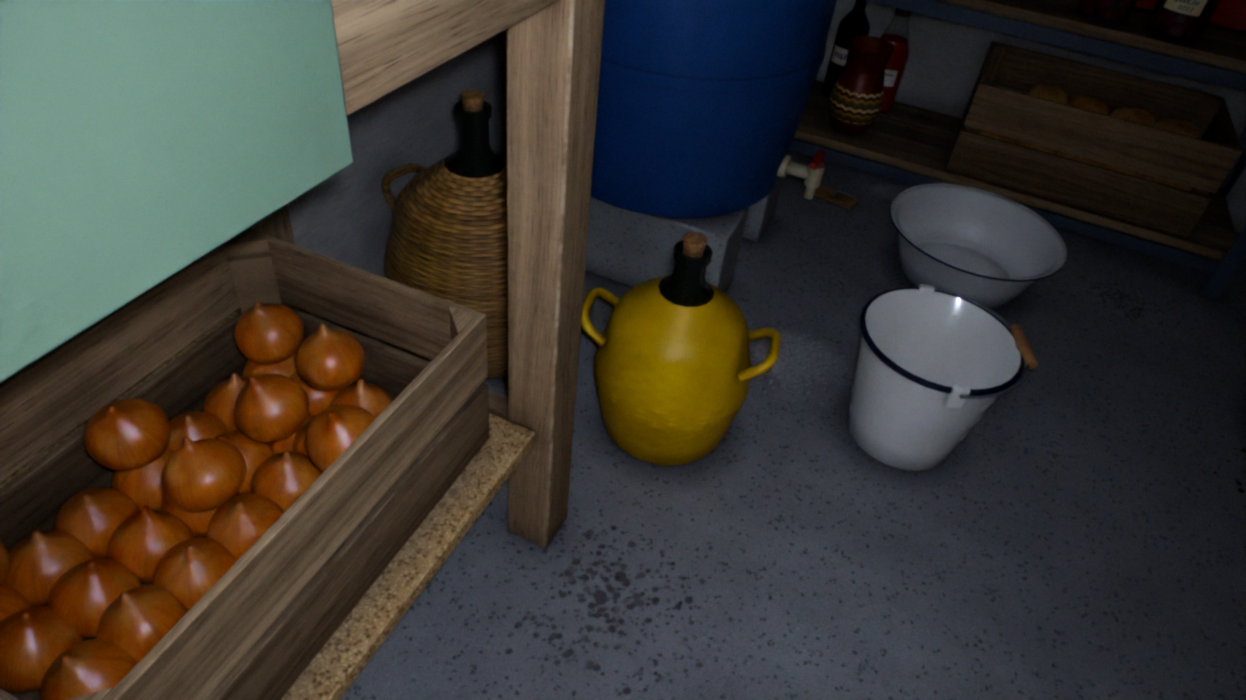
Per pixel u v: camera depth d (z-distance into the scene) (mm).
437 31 480
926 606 1052
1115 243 1709
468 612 983
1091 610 1071
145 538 694
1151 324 1588
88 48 272
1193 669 1018
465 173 1295
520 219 751
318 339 805
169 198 323
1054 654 1016
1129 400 1406
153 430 719
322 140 393
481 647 951
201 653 545
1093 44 1519
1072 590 1092
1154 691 990
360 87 435
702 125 1255
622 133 1286
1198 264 1663
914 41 1975
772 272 1596
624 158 1318
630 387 1089
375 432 665
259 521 723
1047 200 1727
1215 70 1461
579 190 742
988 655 1006
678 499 1146
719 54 1178
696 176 1326
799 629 1009
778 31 1185
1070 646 1026
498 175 1139
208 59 317
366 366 907
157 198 317
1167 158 1590
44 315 290
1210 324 1608
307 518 612
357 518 685
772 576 1064
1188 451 1322
